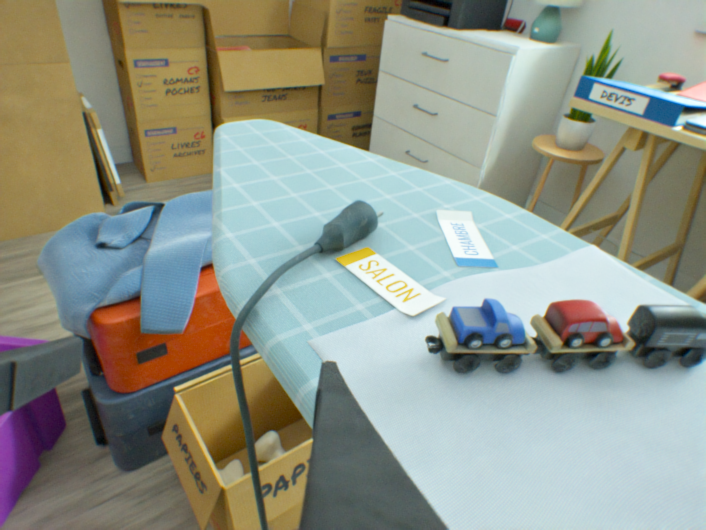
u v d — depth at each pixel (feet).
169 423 3.194
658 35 5.915
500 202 1.892
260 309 1.230
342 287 1.339
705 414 1.073
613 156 4.955
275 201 1.729
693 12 5.581
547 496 0.874
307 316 1.224
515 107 6.514
